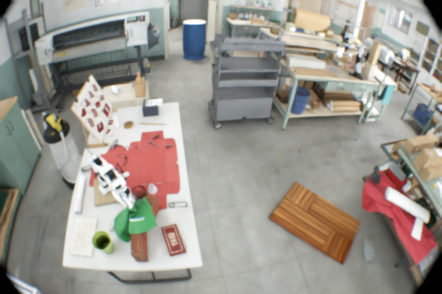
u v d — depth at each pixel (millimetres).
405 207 1137
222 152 2351
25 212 1518
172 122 1481
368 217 1748
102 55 3824
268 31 2614
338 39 2388
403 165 2061
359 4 3010
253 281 1372
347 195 1963
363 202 1407
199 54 4181
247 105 2496
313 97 2851
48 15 2847
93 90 1321
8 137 1430
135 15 2479
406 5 4357
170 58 4272
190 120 2733
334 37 2441
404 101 3933
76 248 767
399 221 1096
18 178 1547
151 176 1130
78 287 1157
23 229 1378
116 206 976
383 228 1633
